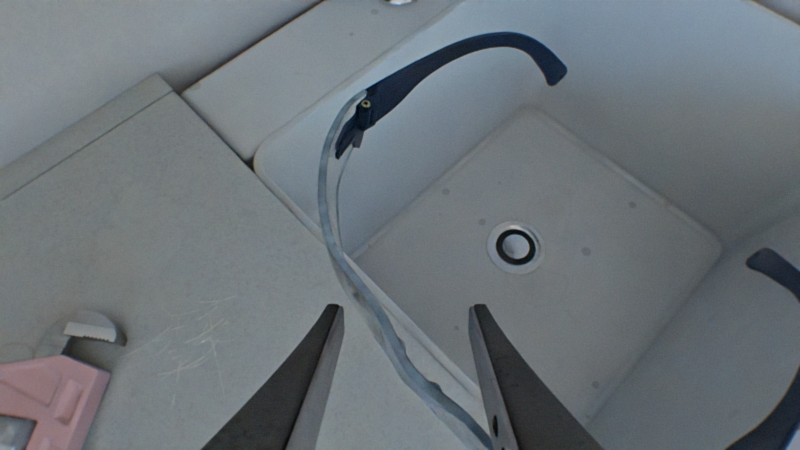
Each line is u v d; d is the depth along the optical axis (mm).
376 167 591
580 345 642
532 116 817
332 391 309
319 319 112
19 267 354
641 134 691
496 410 82
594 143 770
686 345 533
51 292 344
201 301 339
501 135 800
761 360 379
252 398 81
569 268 692
